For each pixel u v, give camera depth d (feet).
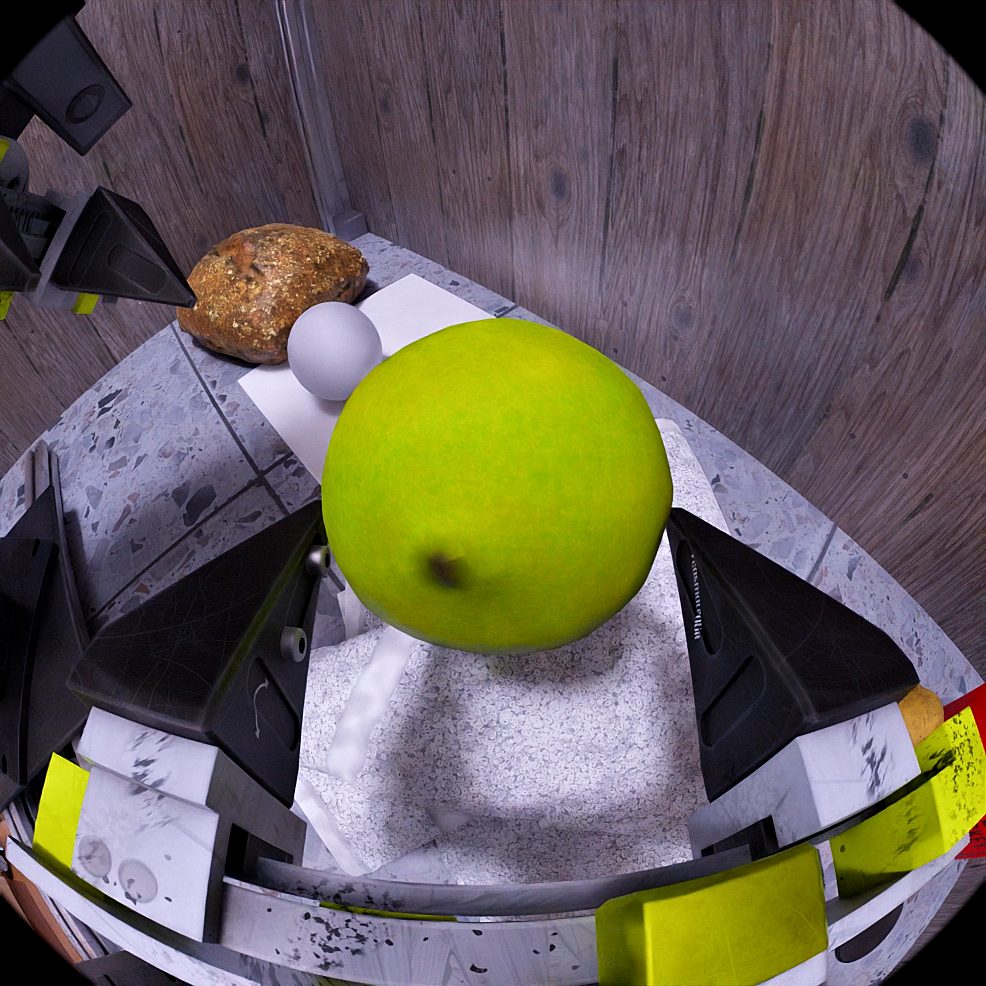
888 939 0.258
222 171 1.148
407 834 0.535
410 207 1.278
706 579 0.257
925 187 0.309
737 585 0.234
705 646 0.250
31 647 0.596
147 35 0.551
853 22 0.190
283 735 0.214
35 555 0.721
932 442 0.531
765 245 0.610
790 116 0.411
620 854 0.506
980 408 0.414
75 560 0.865
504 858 0.517
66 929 0.243
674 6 0.378
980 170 0.199
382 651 0.562
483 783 0.478
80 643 0.634
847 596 0.732
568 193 0.849
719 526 0.674
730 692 0.217
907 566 0.688
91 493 0.978
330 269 1.116
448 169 1.045
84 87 0.212
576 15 0.499
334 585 0.821
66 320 1.031
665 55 0.472
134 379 1.223
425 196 1.191
